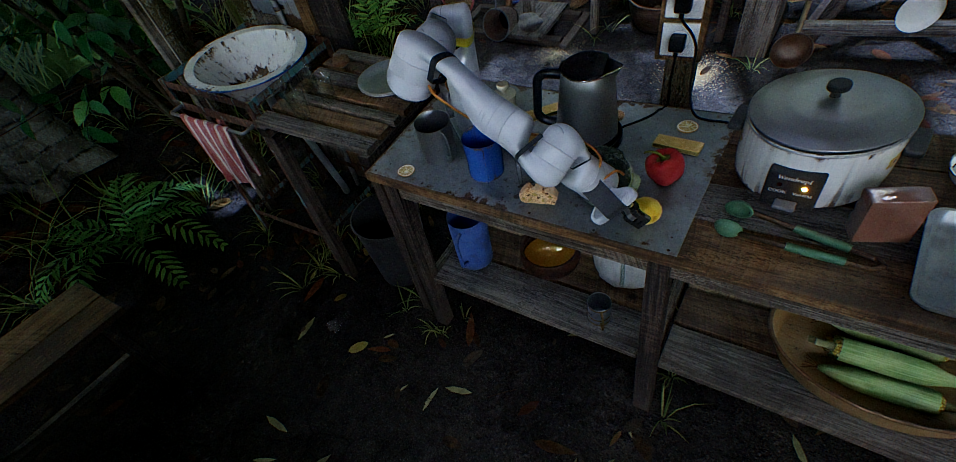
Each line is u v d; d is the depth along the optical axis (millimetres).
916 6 1039
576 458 1667
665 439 1663
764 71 2727
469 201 1349
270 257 2504
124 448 1996
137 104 3244
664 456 1633
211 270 2516
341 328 2159
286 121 1694
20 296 2491
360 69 1829
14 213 2777
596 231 1204
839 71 1129
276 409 1974
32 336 1832
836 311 1012
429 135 1381
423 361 1987
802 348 1466
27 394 2221
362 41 3574
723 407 1698
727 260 1095
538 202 1293
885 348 1374
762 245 1105
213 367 2152
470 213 1427
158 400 2100
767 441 1620
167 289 2483
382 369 1997
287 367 2085
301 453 1846
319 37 2026
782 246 1074
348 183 2771
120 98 2675
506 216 1304
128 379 2193
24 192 2857
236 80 2122
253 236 2626
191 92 1939
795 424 1637
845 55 2684
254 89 1920
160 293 2472
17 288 2518
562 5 3425
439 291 1928
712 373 1463
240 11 2235
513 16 1404
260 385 2055
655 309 1311
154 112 3198
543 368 1880
